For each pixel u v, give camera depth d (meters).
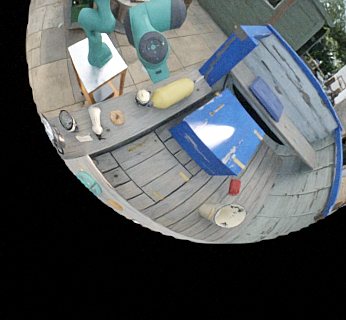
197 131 0.688
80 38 1.200
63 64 0.819
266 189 0.803
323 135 1.200
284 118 1.148
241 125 0.905
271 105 1.062
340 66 10.045
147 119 0.673
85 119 0.380
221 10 3.808
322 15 2.555
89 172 0.136
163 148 0.723
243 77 1.190
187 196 0.506
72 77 0.874
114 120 0.504
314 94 1.261
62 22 0.983
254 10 3.345
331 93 3.322
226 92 1.049
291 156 1.242
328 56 10.059
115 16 1.842
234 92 1.762
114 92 1.087
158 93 0.736
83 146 0.260
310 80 1.262
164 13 0.344
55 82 0.605
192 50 2.689
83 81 0.529
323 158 0.886
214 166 0.676
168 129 0.855
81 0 1.154
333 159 0.754
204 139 0.675
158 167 0.590
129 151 0.546
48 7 0.711
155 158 0.630
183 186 0.565
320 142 1.161
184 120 0.696
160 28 0.355
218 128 0.784
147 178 0.476
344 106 2.252
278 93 1.474
